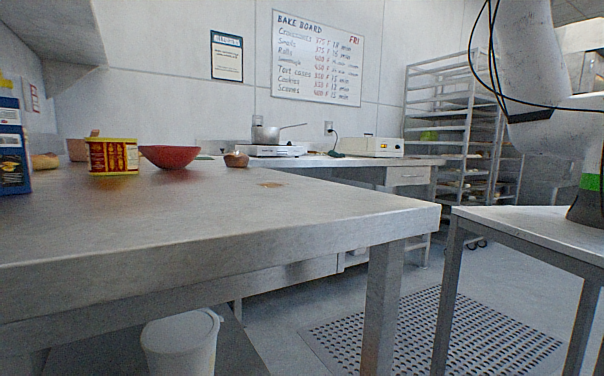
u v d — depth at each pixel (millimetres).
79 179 549
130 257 205
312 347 1349
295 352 1318
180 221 277
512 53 603
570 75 2542
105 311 366
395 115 2771
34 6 781
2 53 875
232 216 302
